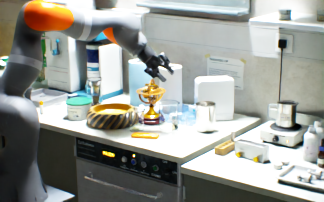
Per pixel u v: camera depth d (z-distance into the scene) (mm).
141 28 3493
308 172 2472
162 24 3408
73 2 3495
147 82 3358
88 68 3551
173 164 2774
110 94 3579
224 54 3275
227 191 2521
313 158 2629
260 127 3072
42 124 3193
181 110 3306
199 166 2613
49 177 3300
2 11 4145
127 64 3677
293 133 2804
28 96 3370
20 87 2694
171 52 3472
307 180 2412
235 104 3304
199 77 3149
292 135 2780
